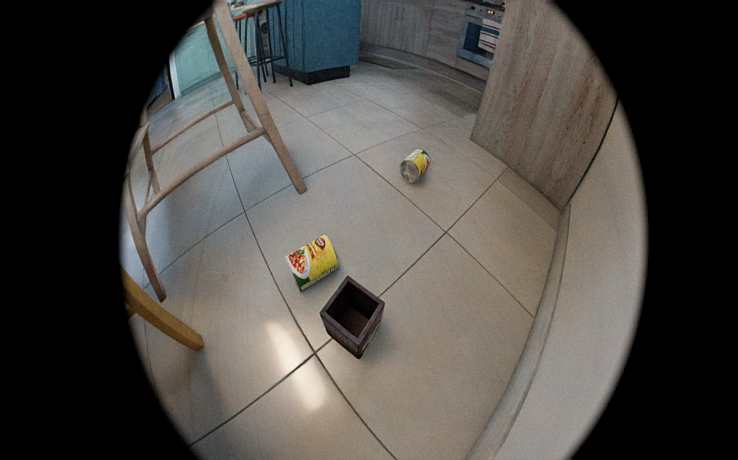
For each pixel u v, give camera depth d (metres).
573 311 0.293
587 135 0.531
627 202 0.217
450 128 1.069
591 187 0.489
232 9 1.381
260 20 2.948
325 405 0.313
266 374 0.324
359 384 0.344
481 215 0.657
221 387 0.283
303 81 1.379
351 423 0.300
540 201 0.782
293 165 0.554
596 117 0.461
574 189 0.675
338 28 1.183
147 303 0.178
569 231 0.555
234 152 0.743
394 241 0.551
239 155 0.730
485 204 0.696
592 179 0.503
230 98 1.237
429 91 1.521
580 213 0.514
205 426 0.223
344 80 1.477
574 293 0.326
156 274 0.315
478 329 0.428
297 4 0.932
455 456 0.271
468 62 1.776
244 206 0.565
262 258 0.472
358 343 0.295
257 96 0.392
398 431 0.299
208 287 0.398
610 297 0.189
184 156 0.727
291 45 1.207
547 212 0.742
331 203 0.608
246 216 0.545
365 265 0.498
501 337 0.418
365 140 0.857
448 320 0.436
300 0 0.882
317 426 0.288
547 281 0.509
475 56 1.653
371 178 0.700
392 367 0.369
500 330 0.428
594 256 0.305
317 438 0.275
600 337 0.171
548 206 0.772
